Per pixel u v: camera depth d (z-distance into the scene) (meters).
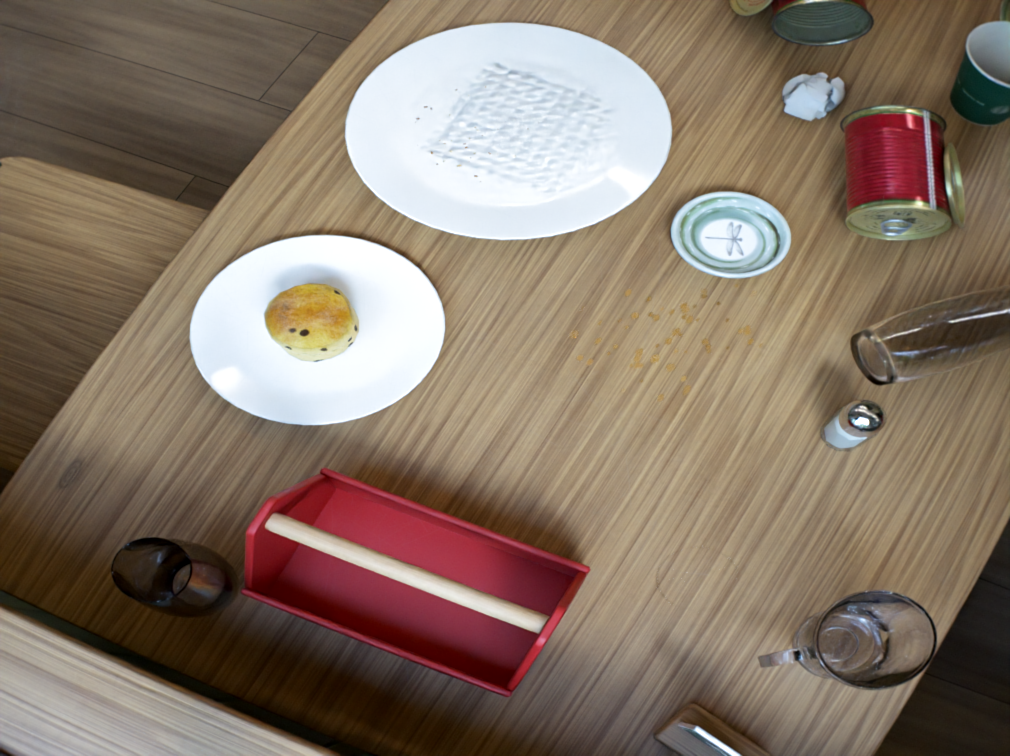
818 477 1.036
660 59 1.146
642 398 1.056
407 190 1.097
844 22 1.140
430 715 0.988
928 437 1.043
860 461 1.039
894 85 1.137
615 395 1.057
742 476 1.037
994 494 1.028
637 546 1.023
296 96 1.978
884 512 1.026
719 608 1.008
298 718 0.989
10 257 1.421
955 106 1.121
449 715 0.988
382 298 1.077
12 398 1.373
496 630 0.999
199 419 1.058
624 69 1.125
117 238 1.424
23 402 1.372
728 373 1.061
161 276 1.094
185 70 1.997
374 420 1.055
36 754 0.767
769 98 1.133
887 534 1.021
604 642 1.002
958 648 1.722
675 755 0.976
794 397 1.054
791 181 1.109
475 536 0.987
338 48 2.002
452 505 1.035
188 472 1.046
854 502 1.029
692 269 1.087
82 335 1.392
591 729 0.983
